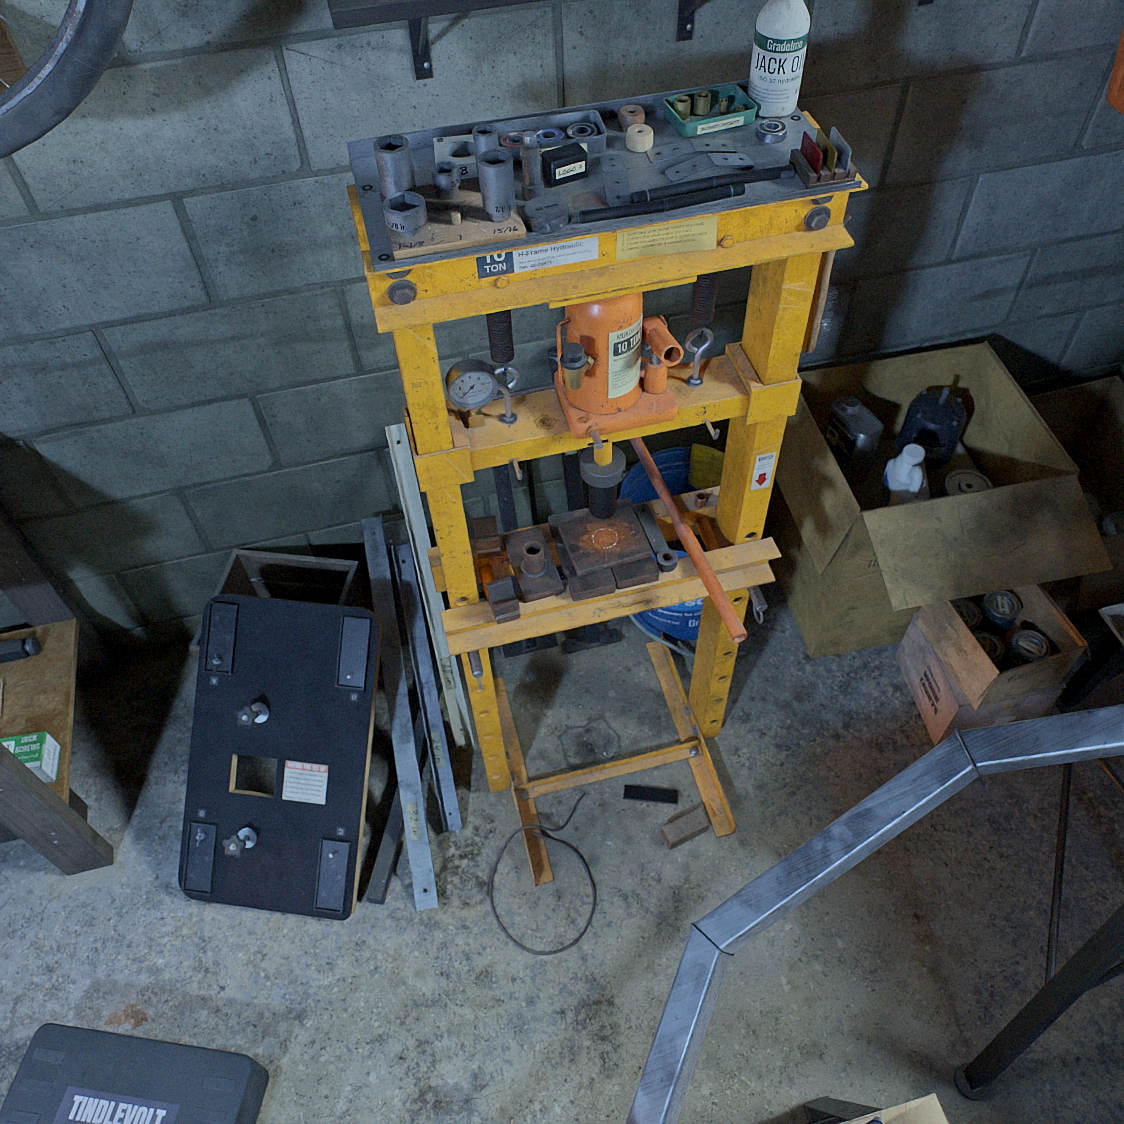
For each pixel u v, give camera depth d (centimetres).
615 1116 168.2
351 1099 170.8
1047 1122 166.2
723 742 211.3
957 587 178.4
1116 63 165.2
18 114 100.0
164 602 217.9
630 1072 172.4
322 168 150.0
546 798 204.4
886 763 207.4
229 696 190.4
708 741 211.6
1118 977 180.1
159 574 210.5
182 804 205.5
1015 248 201.3
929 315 209.5
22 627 212.4
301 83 139.5
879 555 179.8
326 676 188.3
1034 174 186.9
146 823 203.1
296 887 188.8
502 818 201.9
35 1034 168.0
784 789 204.3
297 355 175.6
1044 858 194.1
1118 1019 175.7
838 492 188.9
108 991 182.8
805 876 68.5
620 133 110.9
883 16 154.2
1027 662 192.8
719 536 164.2
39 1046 166.8
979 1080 165.0
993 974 180.9
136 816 204.1
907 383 215.7
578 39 144.8
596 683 221.1
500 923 188.2
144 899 193.3
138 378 170.8
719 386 131.1
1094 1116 166.5
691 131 109.1
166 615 221.5
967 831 197.8
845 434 206.4
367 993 181.5
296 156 147.5
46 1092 162.2
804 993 179.7
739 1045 174.6
